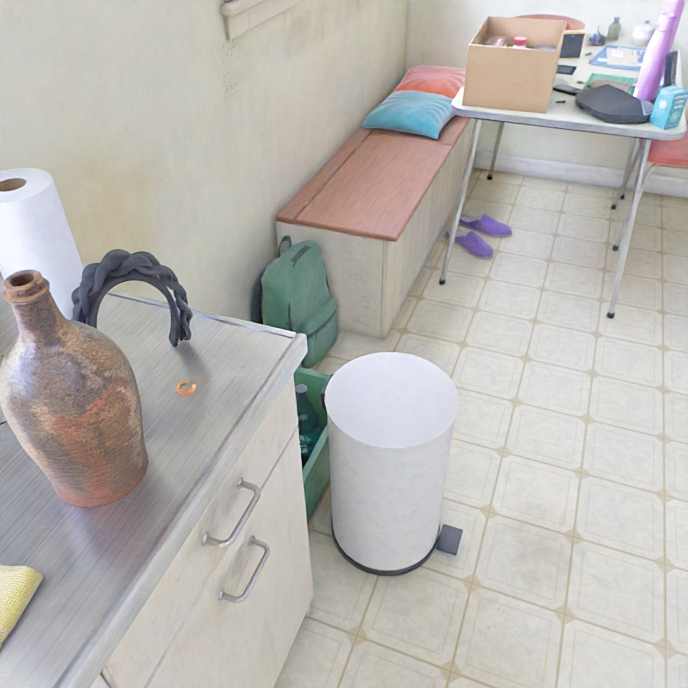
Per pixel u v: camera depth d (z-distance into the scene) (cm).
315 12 213.0
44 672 57.8
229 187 185.1
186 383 86.8
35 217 84.4
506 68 200.3
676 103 188.3
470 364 221.8
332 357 226.0
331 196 225.5
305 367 215.9
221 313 198.0
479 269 267.9
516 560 163.4
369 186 231.0
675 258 271.7
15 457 77.5
